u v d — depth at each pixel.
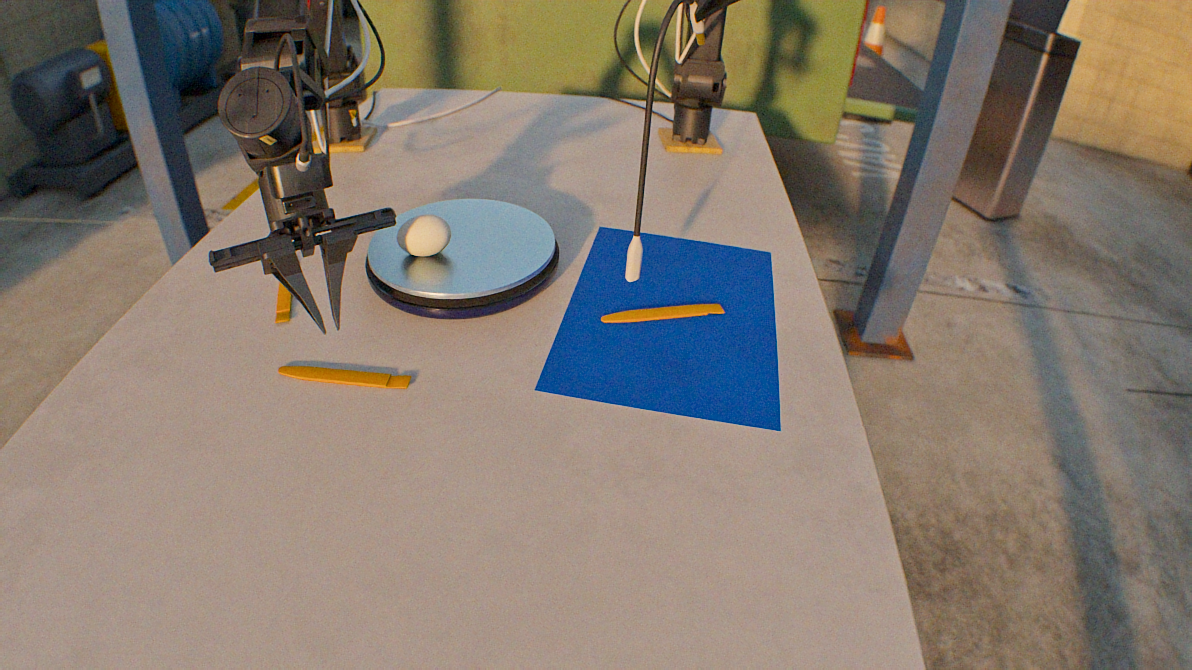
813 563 0.408
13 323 1.702
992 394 1.689
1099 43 3.502
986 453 1.500
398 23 1.960
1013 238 2.536
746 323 0.624
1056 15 2.059
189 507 0.408
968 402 1.658
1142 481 1.409
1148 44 3.417
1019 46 2.249
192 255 0.680
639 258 0.556
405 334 0.583
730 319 0.628
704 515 0.439
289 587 0.369
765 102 2.021
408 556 0.398
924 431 1.562
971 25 1.250
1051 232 2.636
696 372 0.562
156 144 1.633
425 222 0.607
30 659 0.293
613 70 2.010
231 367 0.531
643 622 0.371
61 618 0.321
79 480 0.411
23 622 0.311
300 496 0.428
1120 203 3.098
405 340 0.576
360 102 2.891
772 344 0.599
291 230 0.513
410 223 0.609
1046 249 2.484
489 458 0.471
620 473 0.467
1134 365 1.833
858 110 2.069
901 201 1.599
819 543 0.421
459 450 0.476
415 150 0.939
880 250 1.734
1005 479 1.428
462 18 1.938
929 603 1.159
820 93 1.977
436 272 0.610
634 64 1.990
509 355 0.568
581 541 0.417
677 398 0.534
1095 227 2.755
